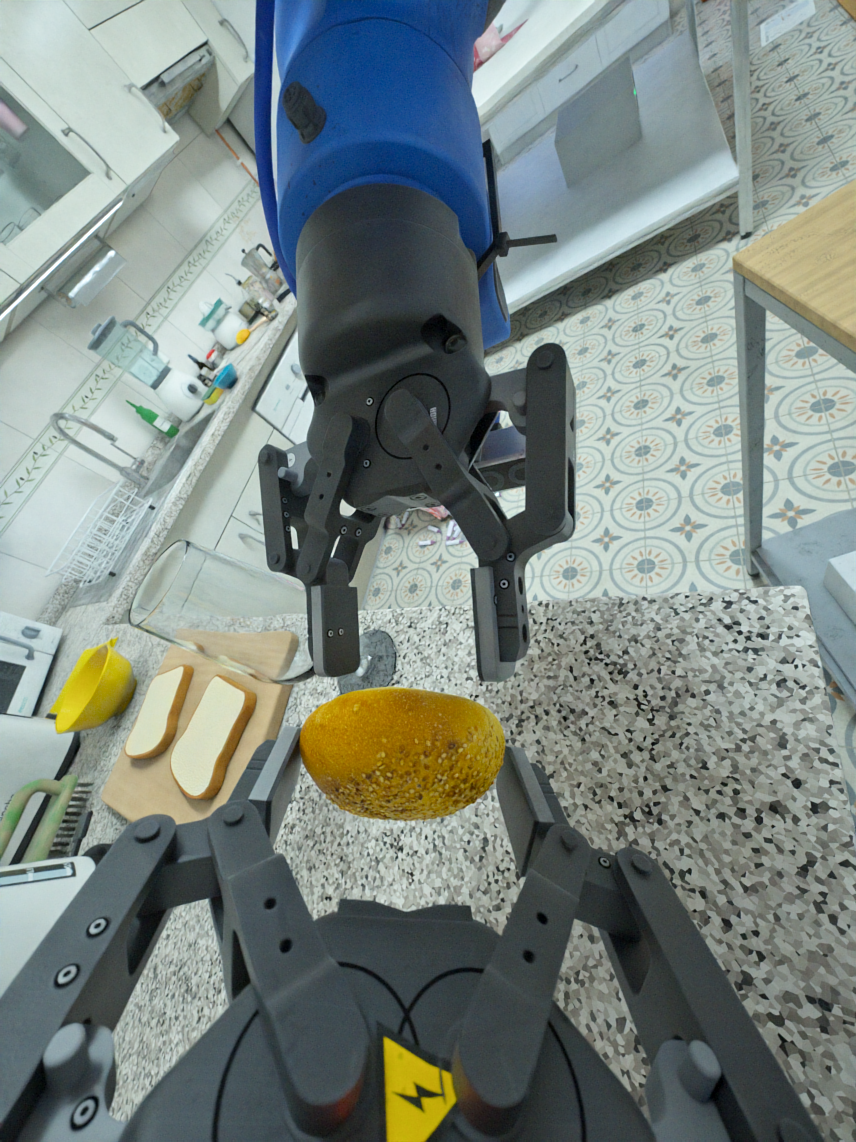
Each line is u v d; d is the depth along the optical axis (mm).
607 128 1847
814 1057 141
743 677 203
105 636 923
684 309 1520
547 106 3148
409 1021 70
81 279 1373
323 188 139
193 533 1221
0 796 612
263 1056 63
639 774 210
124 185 1374
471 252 156
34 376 1384
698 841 185
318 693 391
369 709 122
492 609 125
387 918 86
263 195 162
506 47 1521
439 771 121
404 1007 72
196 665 540
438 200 136
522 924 83
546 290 1796
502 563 128
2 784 615
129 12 1437
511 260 2063
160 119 1492
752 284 438
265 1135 56
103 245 1448
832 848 161
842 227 382
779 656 198
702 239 1635
